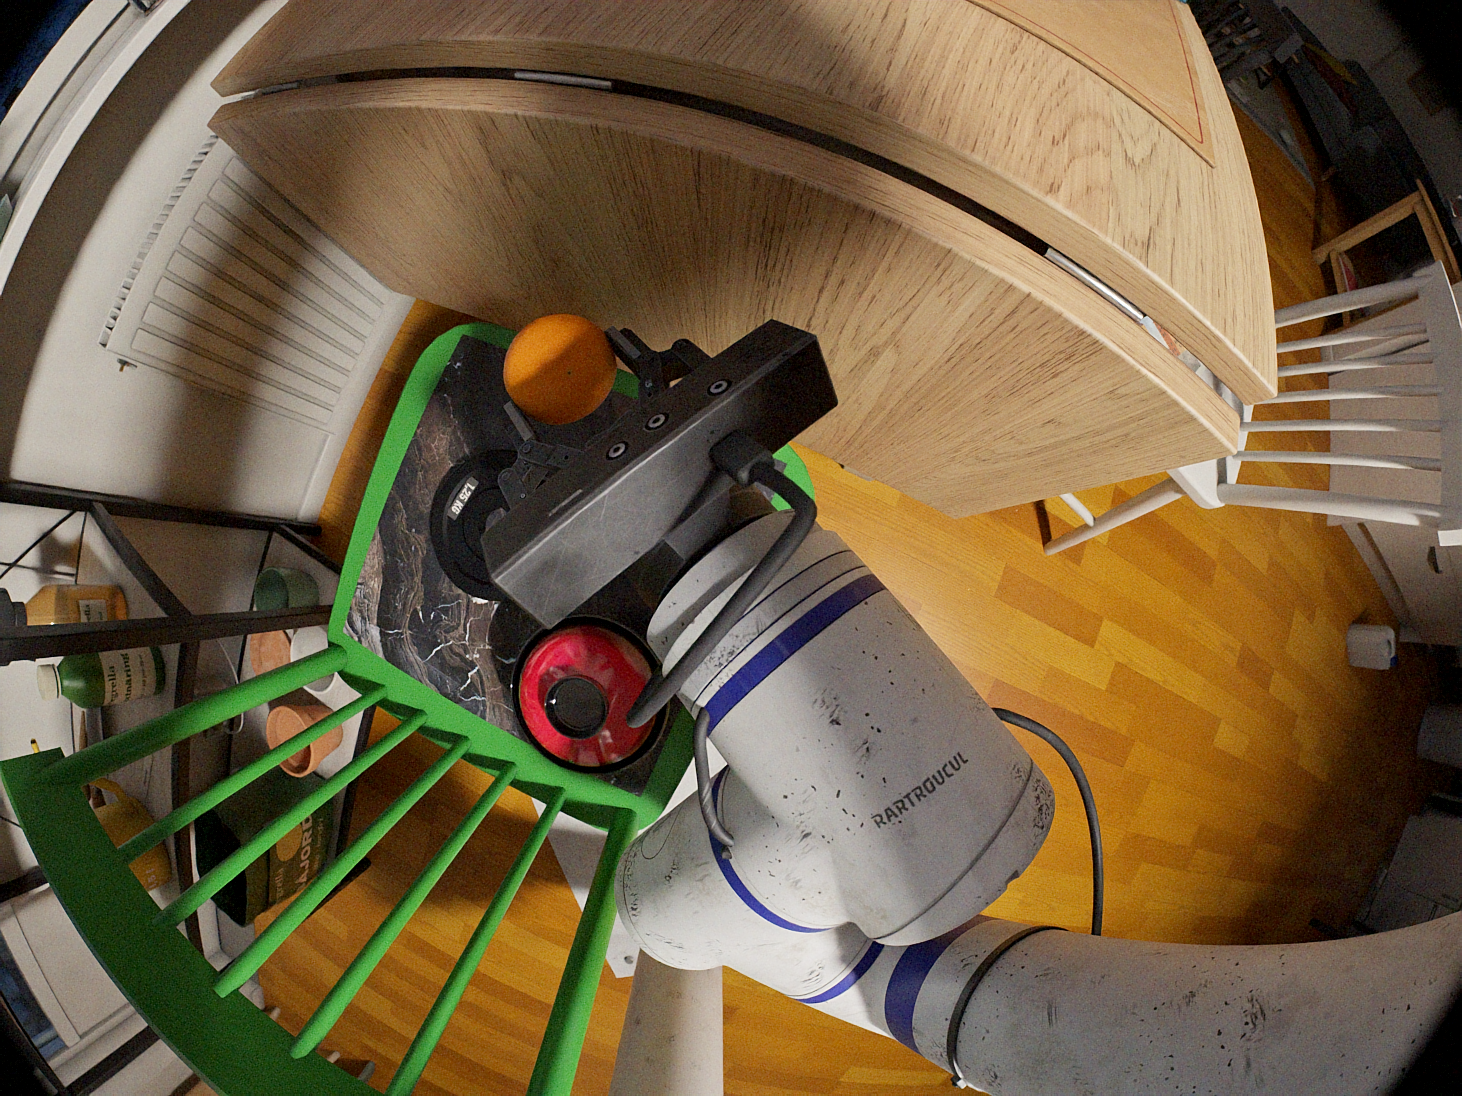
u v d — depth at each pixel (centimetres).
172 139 24.6
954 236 18.9
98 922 8.0
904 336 27.8
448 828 87.5
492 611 44.2
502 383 44.9
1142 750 88.2
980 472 41.3
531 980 86.2
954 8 16.5
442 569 42.8
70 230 16.9
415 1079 14.6
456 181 27.2
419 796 34.9
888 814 15.6
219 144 28.5
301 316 57.3
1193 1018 6.8
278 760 29.2
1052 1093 9.0
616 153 21.0
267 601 68.8
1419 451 49.6
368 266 51.1
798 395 16.5
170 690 32.9
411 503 44.5
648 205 24.9
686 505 16.6
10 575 21.2
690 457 15.7
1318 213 95.7
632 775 43.7
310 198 33.8
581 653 35.5
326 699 74.5
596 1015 85.9
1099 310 18.8
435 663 44.0
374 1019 84.9
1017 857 14.3
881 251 21.4
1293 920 84.7
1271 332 15.9
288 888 58.9
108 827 24.7
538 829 37.5
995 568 89.5
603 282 37.1
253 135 22.2
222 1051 8.5
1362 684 88.2
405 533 44.4
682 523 16.9
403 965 86.0
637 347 29.5
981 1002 14.8
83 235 19.3
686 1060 36.7
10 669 20.9
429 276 48.6
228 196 34.3
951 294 22.0
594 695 34.8
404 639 44.0
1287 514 90.2
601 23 16.3
